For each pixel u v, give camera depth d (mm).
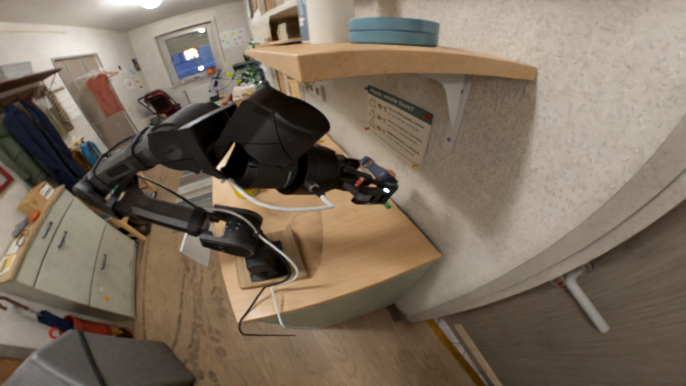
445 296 540
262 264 351
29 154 503
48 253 456
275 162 183
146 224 1512
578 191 163
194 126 154
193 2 1463
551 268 214
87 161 1112
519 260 271
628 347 135
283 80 1722
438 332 940
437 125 332
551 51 117
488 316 612
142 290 1049
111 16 826
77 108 979
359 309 731
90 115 1205
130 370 371
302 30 241
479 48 184
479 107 241
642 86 65
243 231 323
